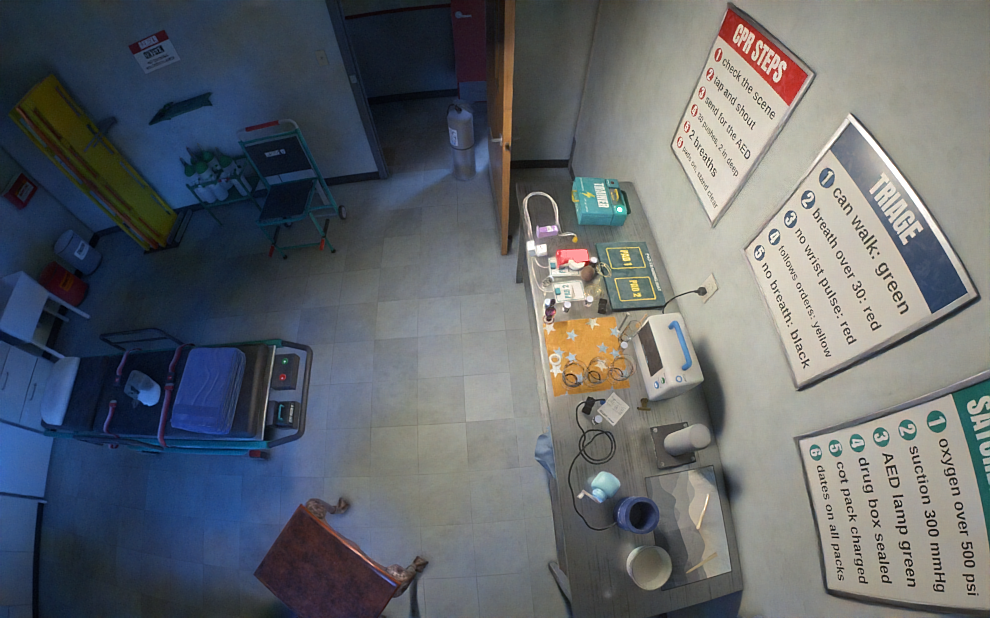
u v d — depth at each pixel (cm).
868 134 53.2
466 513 195.0
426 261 268.5
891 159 49.9
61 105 142.5
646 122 158.9
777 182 85.9
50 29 103.7
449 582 178.0
